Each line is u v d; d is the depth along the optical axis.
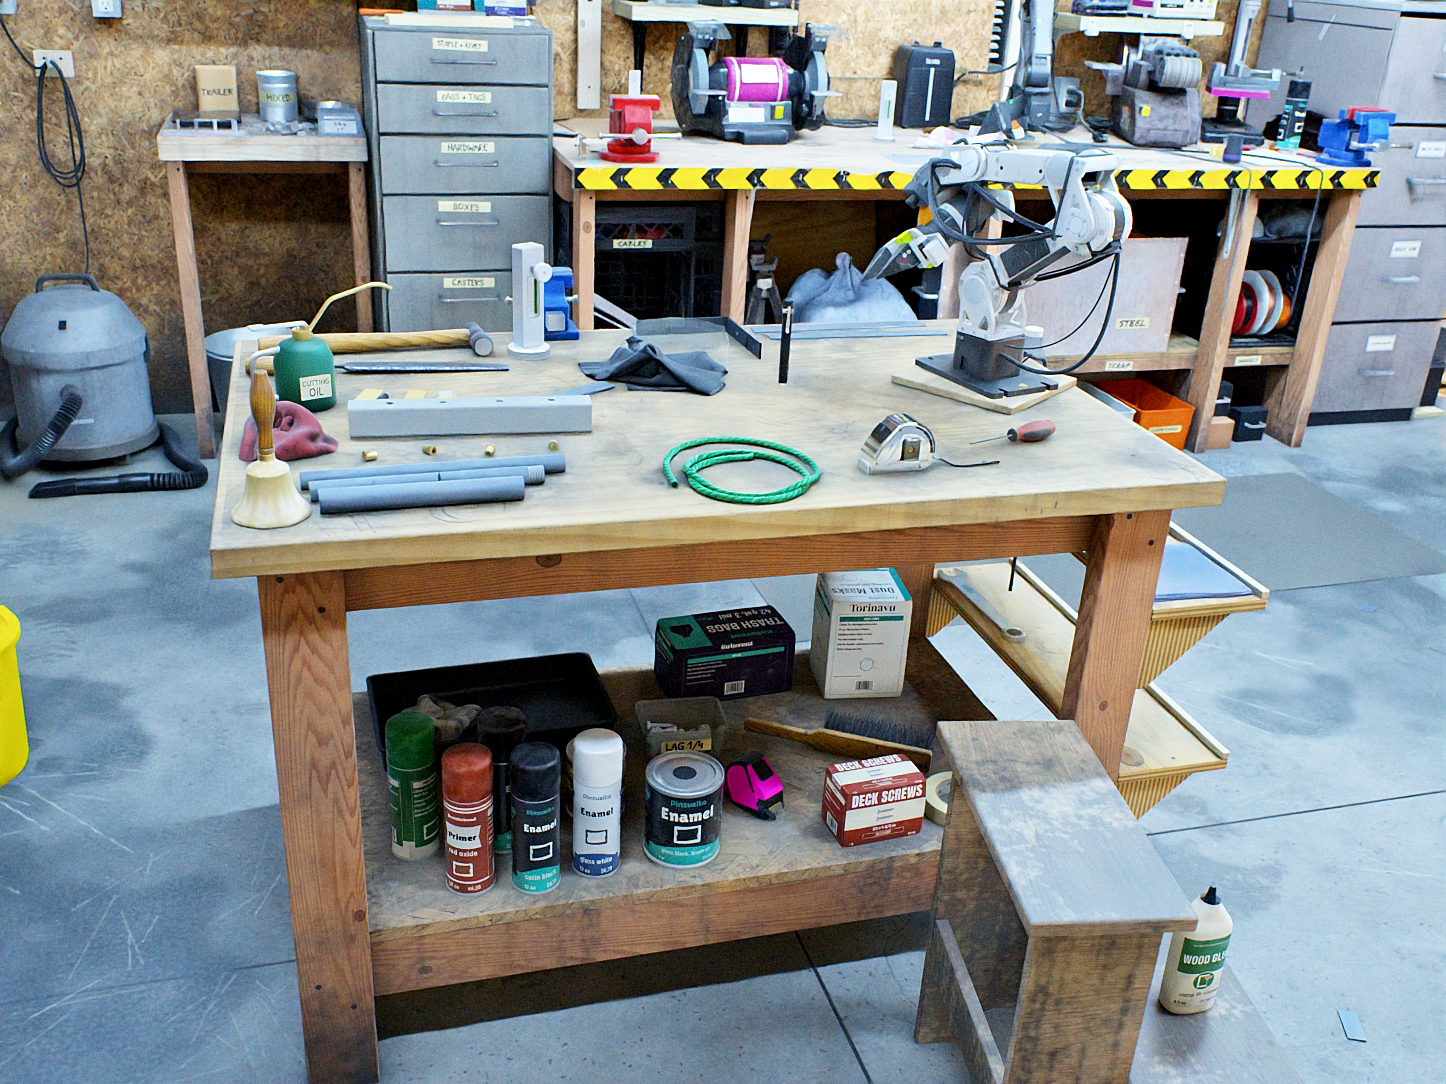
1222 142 4.148
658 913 1.827
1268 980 2.027
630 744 2.126
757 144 3.654
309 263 3.931
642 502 1.530
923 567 2.436
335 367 1.888
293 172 3.535
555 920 1.784
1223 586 1.853
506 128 3.388
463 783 1.705
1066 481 1.654
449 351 2.016
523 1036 1.853
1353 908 2.191
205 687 2.631
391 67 3.257
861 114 4.199
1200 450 4.127
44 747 2.420
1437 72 3.986
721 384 1.912
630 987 1.948
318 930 1.642
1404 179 4.109
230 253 3.860
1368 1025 1.952
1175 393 4.198
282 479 1.421
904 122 4.094
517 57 3.326
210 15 3.598
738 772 1.966
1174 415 4.073
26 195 3.656
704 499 1.546
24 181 3.641
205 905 2.062
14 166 3.619
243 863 2.156
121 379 3.510
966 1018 1.644
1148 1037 1.568
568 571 1.576
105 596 2.950
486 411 1.689
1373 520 3.702
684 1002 1.927
